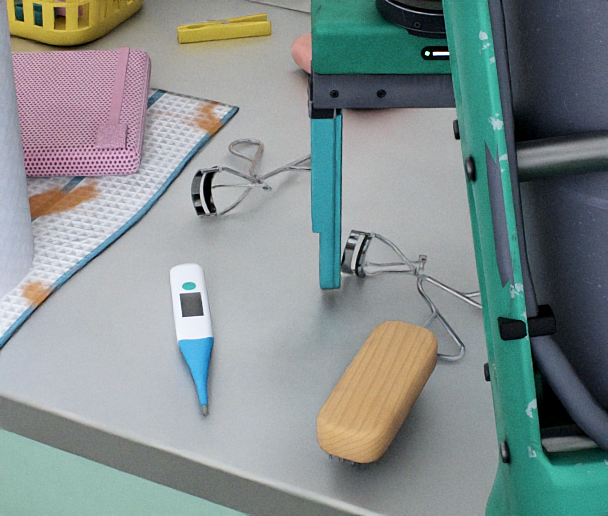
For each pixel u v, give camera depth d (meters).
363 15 0.752
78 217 0.928
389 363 0.758
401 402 0.735
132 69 1.043
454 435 0.764
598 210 0.314
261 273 0.882
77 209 0.936
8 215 0.841
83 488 0.841
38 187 0.959
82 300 0.860
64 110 0.995
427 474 0.740
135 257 0.896
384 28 0.743
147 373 0.806
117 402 0.786
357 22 0.746
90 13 1.112
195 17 1.168
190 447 0.757
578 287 0.322
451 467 0.744
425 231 0.918
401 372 0.752
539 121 0.320
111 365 0.811
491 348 0.367
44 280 0.872
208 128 1.018
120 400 0.787
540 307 0.313
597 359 0.323
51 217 0.929
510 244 0.303
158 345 0.826
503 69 0.297
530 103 0.322
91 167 0.957
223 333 0.835
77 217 0.928
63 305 0.856
